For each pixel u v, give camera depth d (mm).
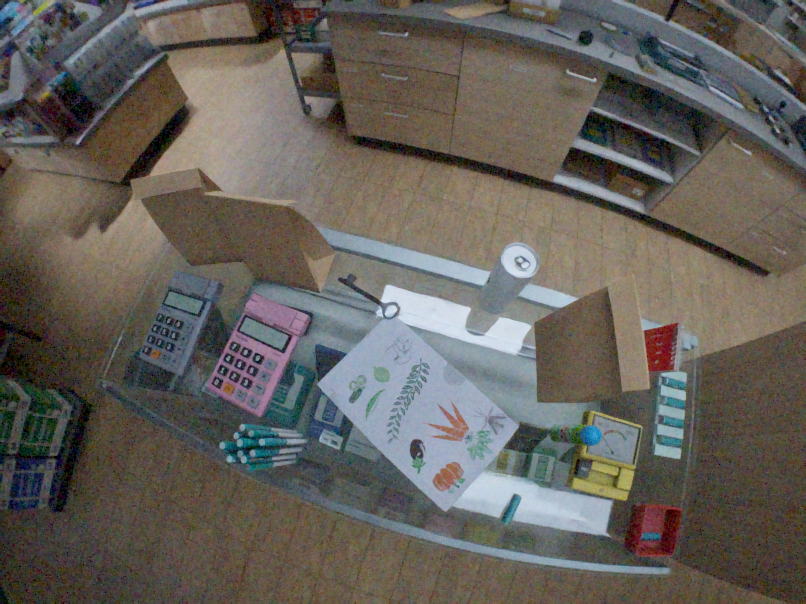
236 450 337
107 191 1890
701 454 519
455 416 484
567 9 1187
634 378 311
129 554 1062
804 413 310
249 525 1181
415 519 1218
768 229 1303
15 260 1684
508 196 1823
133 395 1140
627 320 335
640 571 397
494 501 771
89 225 1776
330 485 1264
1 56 765
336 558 1148
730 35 1875
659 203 1552
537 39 1020
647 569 397
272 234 430
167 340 503
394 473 799
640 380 305
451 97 1426
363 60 1344
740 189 1206
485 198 1813
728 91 990
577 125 1336
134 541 1093
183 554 1101
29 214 1864
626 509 686
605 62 997
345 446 822
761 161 1015
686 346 537
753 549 301
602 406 1003
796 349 359
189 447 1293
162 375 1343
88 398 1342
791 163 908
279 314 521
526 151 1592
